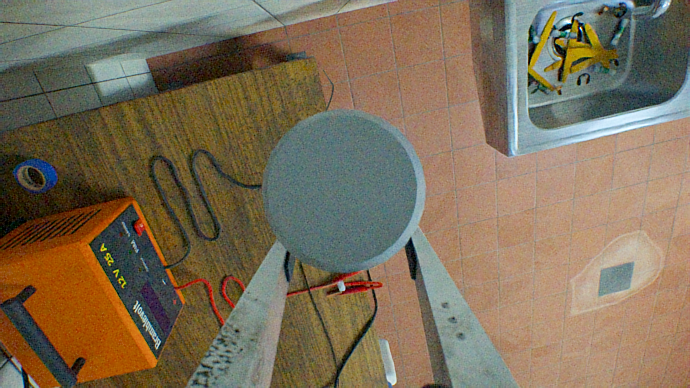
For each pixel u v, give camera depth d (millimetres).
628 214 1792
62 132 553
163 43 885
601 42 720
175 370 770
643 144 1641
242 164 601
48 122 546
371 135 129
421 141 1538
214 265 674
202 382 104
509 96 623
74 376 490
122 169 586
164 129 566
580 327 2085
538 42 696
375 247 127
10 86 695
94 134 559
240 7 581
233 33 1111
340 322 756
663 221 1831
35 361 516
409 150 130
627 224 1816
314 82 559
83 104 909
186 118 563
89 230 482
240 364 109
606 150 1636
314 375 812
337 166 130
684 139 1650
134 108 550
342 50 1365
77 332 501
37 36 407
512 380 100
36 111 749
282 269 157
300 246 129
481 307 1947
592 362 2224
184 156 586
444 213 1690
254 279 147
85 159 573
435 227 1716
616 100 711
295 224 130
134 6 380
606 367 2259
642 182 1723
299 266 691
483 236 1762
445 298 132
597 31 711
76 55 685
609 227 1813
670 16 638
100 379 732
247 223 645
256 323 125
